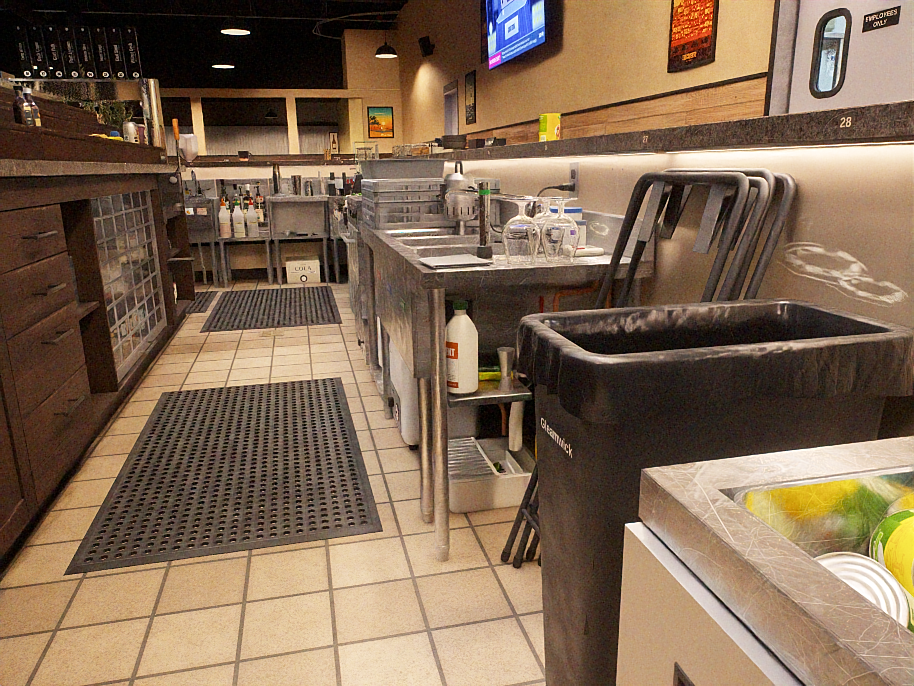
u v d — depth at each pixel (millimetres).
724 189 1239
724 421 905
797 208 1176
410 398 2367
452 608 1566
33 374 1877
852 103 3221
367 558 1772
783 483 550
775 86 3599
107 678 1367
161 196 3789
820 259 1132
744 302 1146
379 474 2256
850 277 1073
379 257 2409
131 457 2404
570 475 951
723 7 3963
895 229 986
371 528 1908
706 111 4180
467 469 2042
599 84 5610
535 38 6479
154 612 1569
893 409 1012
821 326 1082
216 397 3022
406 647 1441
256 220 5830
